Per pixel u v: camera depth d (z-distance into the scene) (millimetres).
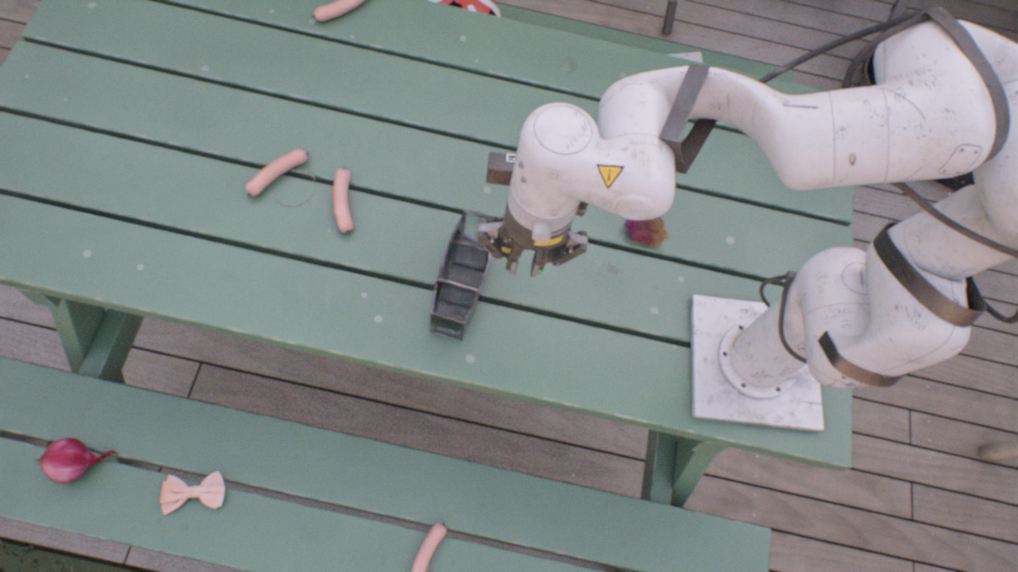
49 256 1179
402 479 1378
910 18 676
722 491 1859
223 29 1385
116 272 1179
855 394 1996
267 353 1889
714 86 717
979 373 2055
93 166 1249
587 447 1878
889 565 1826
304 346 1163
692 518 1400
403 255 1238
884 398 1999
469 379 1164
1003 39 673
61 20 1359
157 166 1260
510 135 1352
